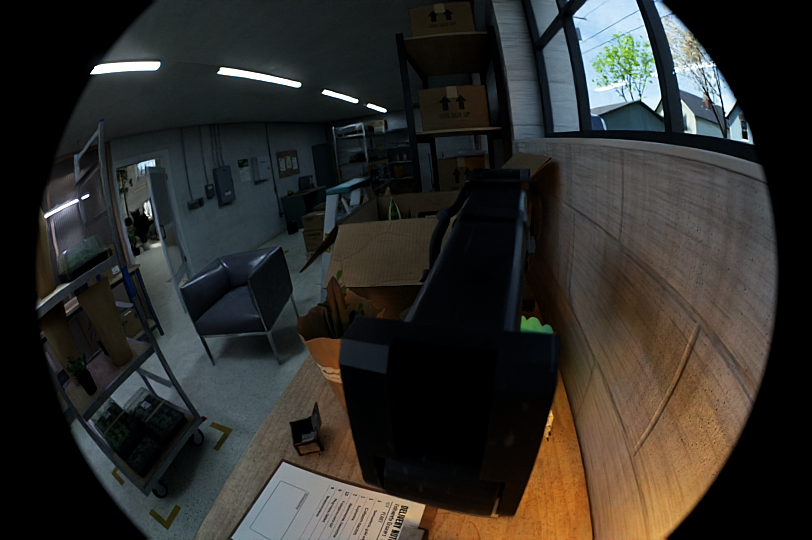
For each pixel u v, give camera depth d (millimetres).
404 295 774
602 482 305
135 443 870
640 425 249
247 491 399
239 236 4875
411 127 1275
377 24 1815
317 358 506
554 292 727
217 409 1658
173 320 2938
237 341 2461
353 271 632
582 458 412
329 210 1703
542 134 1100
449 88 1245
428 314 135
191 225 3728
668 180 210
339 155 8360
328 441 529
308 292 3287
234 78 2251
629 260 322
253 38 1526
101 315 858
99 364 950
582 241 506
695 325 176
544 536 285
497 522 333
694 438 139
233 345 2402
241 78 2329
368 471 137
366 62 2861
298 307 2978
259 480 428
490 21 1070
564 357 619
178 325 2813
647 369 260
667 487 149
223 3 894
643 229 279
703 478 101
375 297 789
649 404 240
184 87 1893
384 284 599
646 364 264
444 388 130
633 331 307
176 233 3406
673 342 212
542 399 92
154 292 3947
